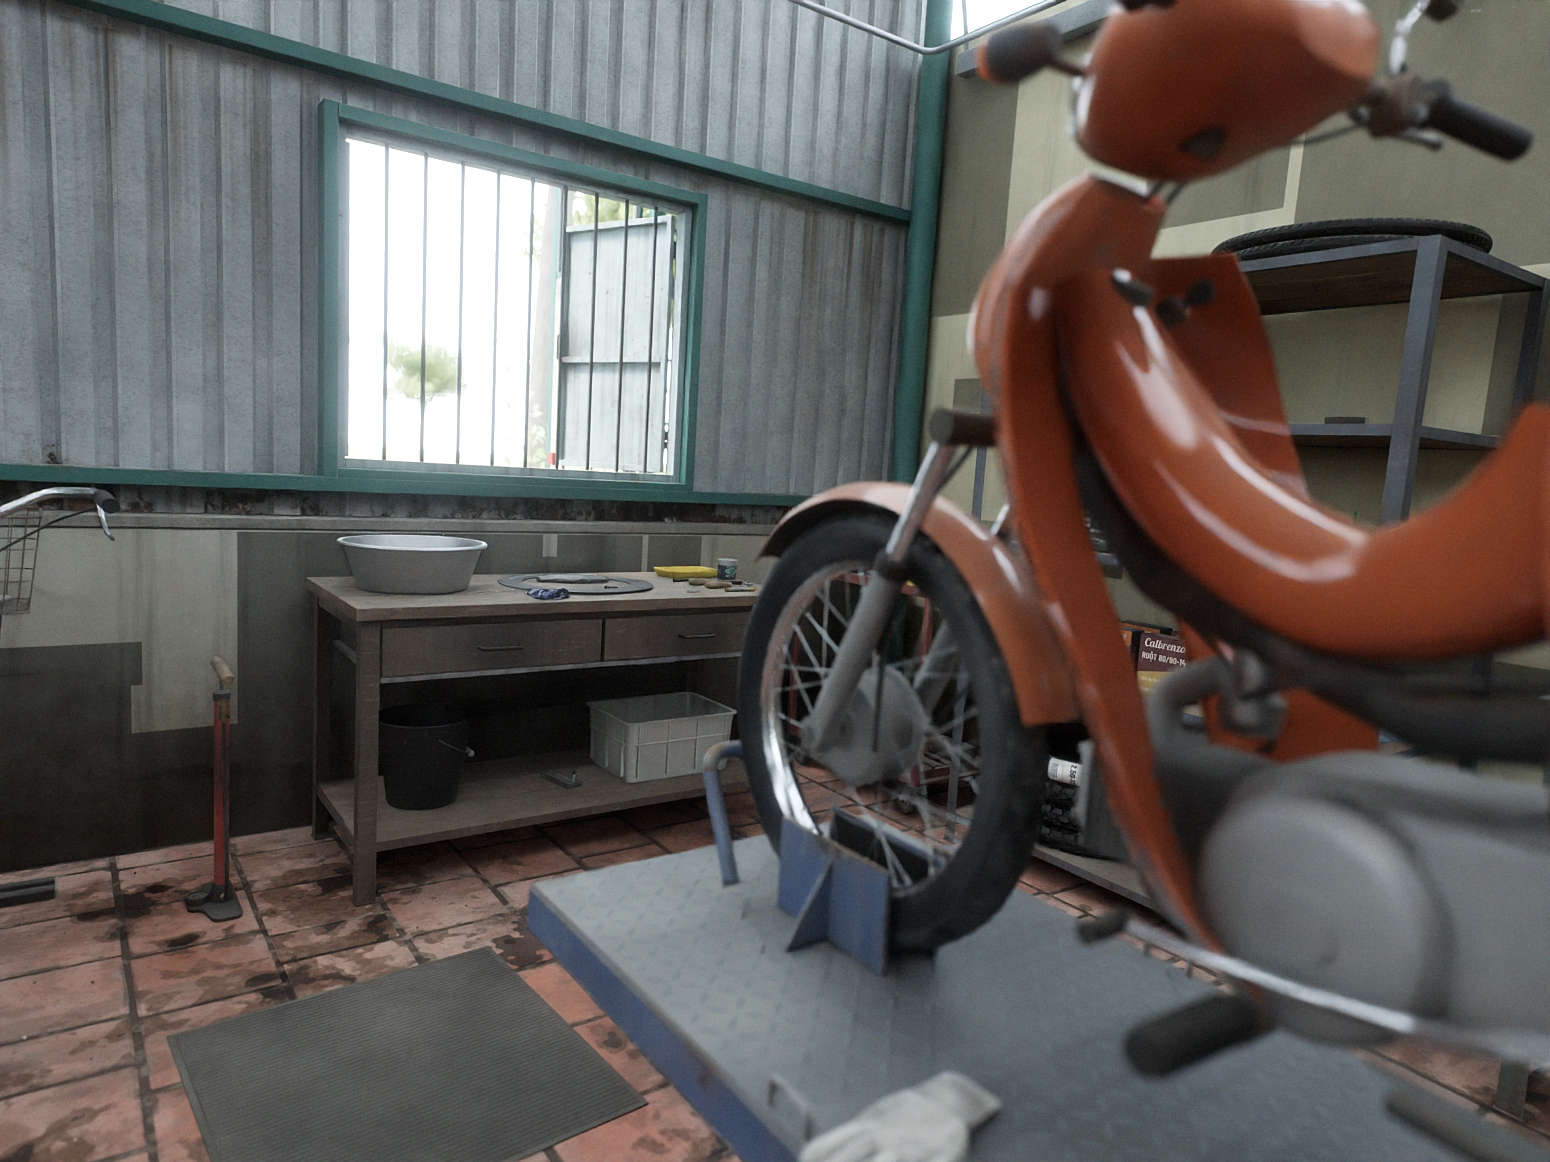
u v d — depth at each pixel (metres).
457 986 2.221
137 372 2.749
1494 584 0.654
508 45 3.230
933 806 3.613
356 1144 1.713
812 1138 0.905
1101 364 0.922
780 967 1.214
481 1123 1.782
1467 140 0.979
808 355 4.049
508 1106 1.829
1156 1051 0.645
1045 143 3.701
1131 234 0.978
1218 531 0.824
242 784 2.966
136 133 2.683
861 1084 0.995
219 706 2.459
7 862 2.665
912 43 3.863
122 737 2.775
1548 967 0.616
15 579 2.594
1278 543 0.789
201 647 2.857
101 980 2.177
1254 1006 0.711
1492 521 0.653
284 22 2.843
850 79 3.993
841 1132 0.897
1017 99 3.804
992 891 1.097
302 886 2.673
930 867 1.203
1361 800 0.745
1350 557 0.745
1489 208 2.578
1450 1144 0.630
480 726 3.369
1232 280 1.026
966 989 1.190
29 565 2.606
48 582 2.634
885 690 1.255
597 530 3.522
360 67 2.902
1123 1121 0.966
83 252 2.649
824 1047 1.054
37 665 2.644
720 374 3.834
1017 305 0.958
